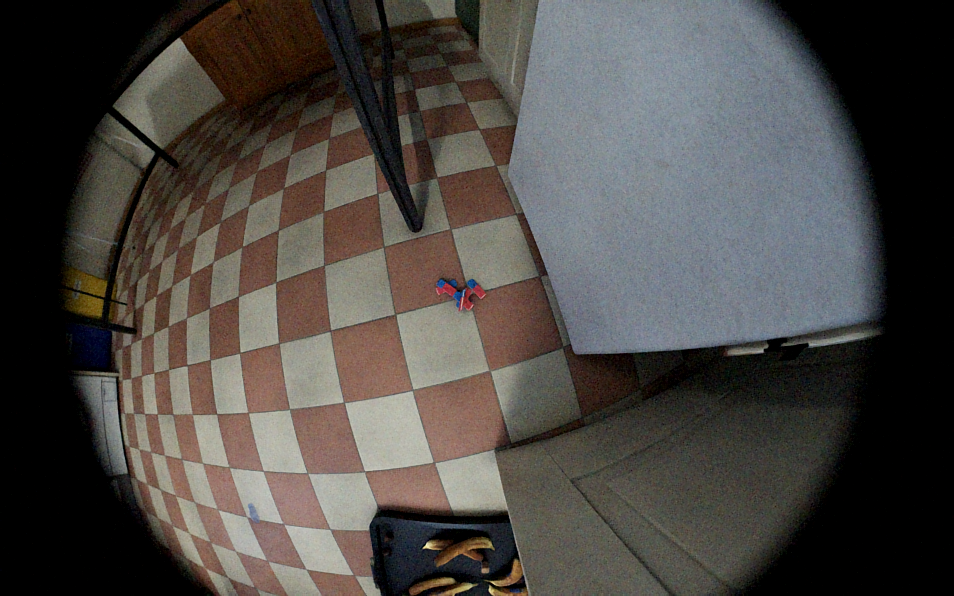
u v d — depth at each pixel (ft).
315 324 1.981
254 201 2.395
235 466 1.484
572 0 0.569
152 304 1.948
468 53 3.325
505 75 2.204
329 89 3.072
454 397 1.841
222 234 2.267
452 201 2.334
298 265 2.141
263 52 2.283
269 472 1.525
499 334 1.987
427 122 2.687
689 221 0.586
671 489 0.632
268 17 1.760
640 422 1.409
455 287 2.094
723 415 0.925
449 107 2.780
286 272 2.119
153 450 1.277
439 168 2.456
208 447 1.495
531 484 1.098
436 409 1.811
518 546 0.625
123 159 2.088
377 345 1.946
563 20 0.689
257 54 2.249
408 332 1.982
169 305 1.962
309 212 2.316
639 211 0.808
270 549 1.196
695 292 0.622
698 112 0.407
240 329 1.934
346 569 1.249
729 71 0.260
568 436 1.637
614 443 1.270
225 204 2.411
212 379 1.748
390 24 3.513
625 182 0.832
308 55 2.813
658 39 0.388
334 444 1.683
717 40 0.238
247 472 1.486
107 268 1.943
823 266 0.194
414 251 2.183
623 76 0.597
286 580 1.062
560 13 0.675
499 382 1.878
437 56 3.291
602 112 0.791
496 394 1.851
